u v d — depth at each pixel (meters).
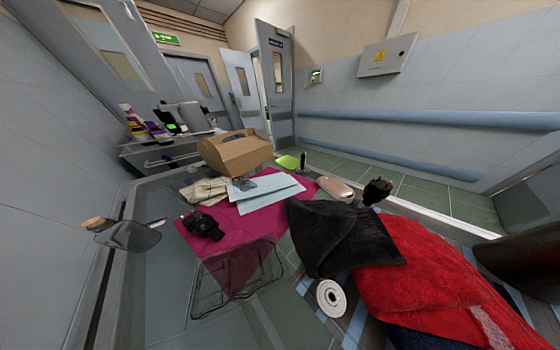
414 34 0.971
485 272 0.156
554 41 0.726
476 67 0.924
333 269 0.138
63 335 0.155
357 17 1.190
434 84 1.093
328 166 1.888
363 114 1.551
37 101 0.384
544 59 0.766
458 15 0.870
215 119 0.751
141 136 0.576
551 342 0.111
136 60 0.967
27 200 0.211
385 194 0.213
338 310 0.120
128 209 0.280
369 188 0.225
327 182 0.303
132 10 0.861
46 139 0.321
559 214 0.720
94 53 0.850
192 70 2.495
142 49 0.961
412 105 1.252
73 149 0.378
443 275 0.107
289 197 0.270
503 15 0.778
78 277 0.201
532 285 0.131
